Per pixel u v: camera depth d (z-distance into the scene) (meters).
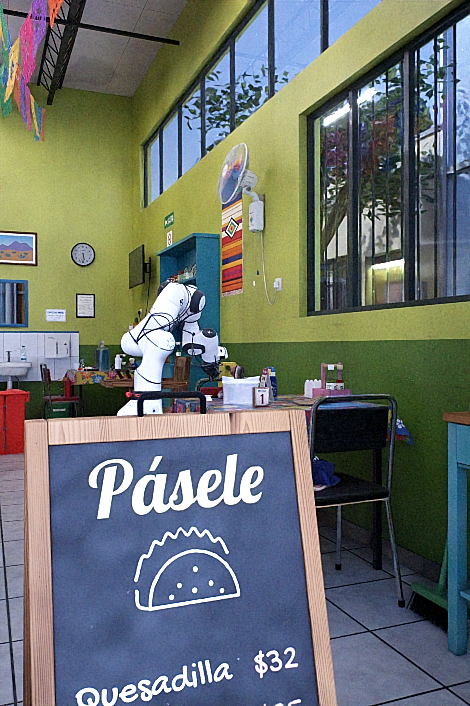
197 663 1.054
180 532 1.091
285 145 4.031
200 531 1.104
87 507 1.044
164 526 1.083
